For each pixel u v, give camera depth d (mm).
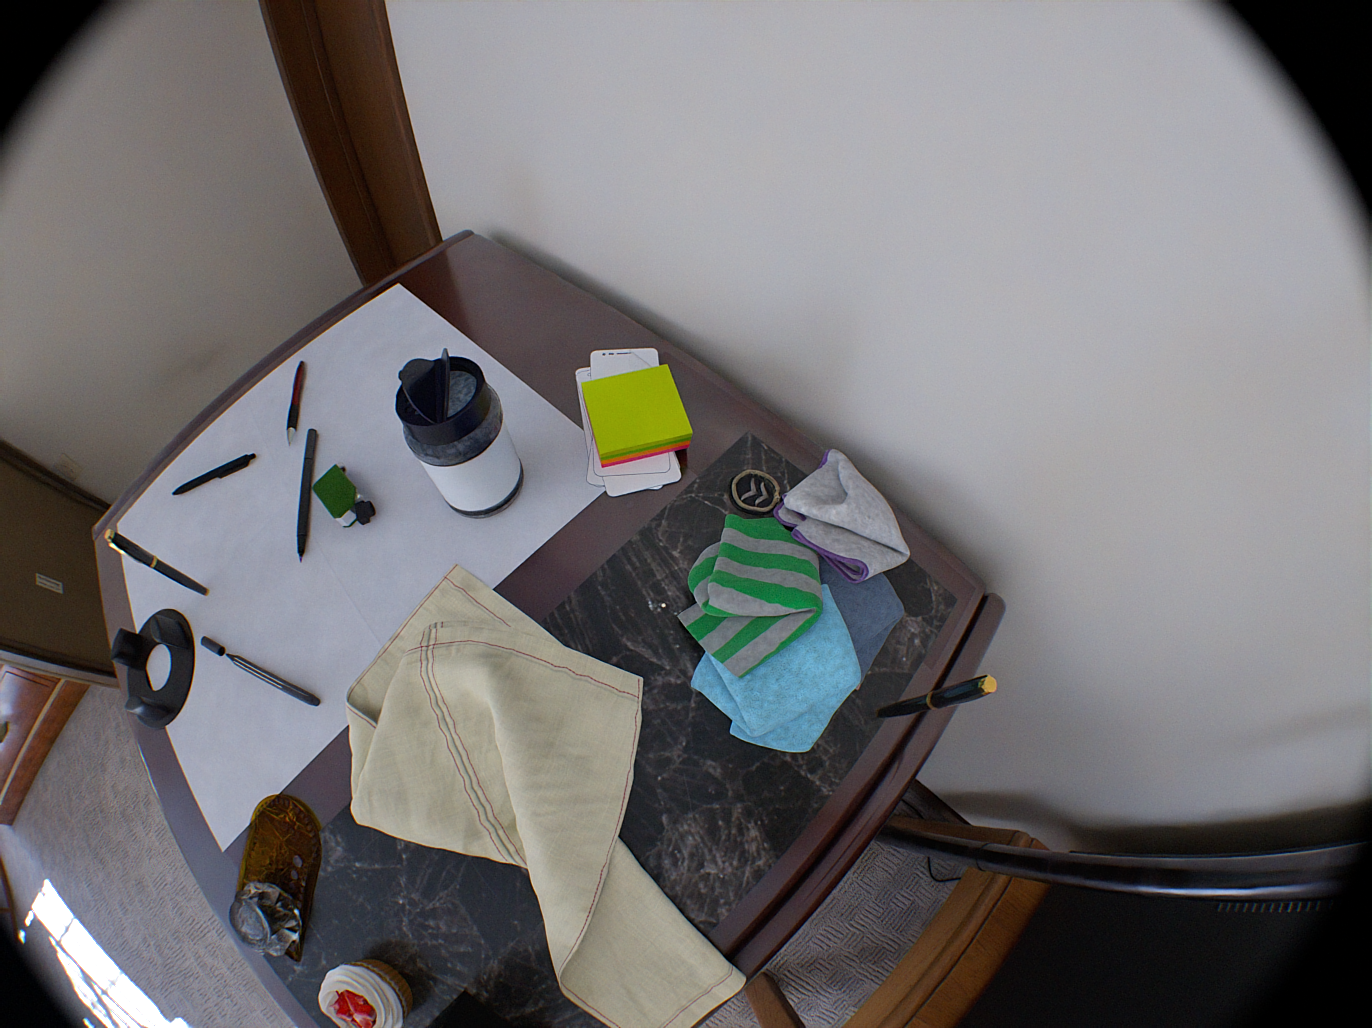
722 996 234
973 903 496
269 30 538
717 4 215
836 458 431
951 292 284
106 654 727
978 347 296
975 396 326
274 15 502
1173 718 307
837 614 330
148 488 396
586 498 414
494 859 270
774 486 423
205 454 421
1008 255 233
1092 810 495
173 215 753
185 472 409
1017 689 497
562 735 313
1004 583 421
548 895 252
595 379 419
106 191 509
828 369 424
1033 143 168
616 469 424
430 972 231
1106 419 246
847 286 346
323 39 664
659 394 418
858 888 865
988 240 236
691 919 267
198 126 628
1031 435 306
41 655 483
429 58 416
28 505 612
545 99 384
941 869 874
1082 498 298
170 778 263
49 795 624
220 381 1255
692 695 342
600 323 518
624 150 384
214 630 333
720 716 336
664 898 266
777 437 454
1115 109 116
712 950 248
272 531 383
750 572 352
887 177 254
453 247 596
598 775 307
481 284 551
